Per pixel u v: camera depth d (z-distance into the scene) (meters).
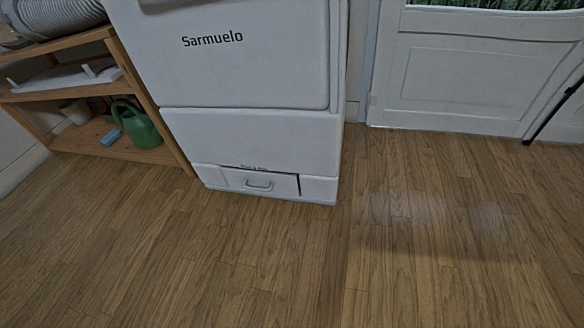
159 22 0.347
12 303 0.559
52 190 0.910
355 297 0.510
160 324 0.506
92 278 0.602
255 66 0.375
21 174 0.987
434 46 0.637
